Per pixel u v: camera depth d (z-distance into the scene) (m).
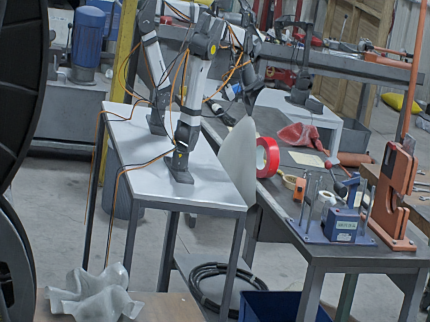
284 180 3.043
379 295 4.697
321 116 5.031
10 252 1.340
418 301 2.832
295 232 2.658
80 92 5.154
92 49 5.153
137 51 5.669
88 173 5.278
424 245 2.846
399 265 2.690
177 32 5.037
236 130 3.029
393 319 4.454
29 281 1.372
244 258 4.173
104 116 3.214
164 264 3.581
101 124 3.081
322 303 4.433
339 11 8.461
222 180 2.814
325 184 3.180
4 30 0.924
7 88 0.947
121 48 4.934
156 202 2.555
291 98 5.148
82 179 5.162
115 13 7.315
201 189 2.688
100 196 4.994
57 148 5.539
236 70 4.939
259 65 5.381
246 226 3.097
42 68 0.960
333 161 3.425
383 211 2.841
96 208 4.819
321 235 2.672
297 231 2.652
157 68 3.079
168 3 2.999
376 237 2.802
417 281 2.798
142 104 6.975
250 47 2.893
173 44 5.159
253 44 2.906
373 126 8.352
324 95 8.686
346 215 2.632
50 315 2.104
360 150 6.307
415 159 2.732
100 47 5.225
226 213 2.639
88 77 5.227
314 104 5.041
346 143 6.228
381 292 4.741
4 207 1.364
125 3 4.859
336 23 8.511
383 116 8.890
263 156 3.301
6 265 1.409
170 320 2.248
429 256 2.761
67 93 5.121
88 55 5.157
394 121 8.816
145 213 4.937
